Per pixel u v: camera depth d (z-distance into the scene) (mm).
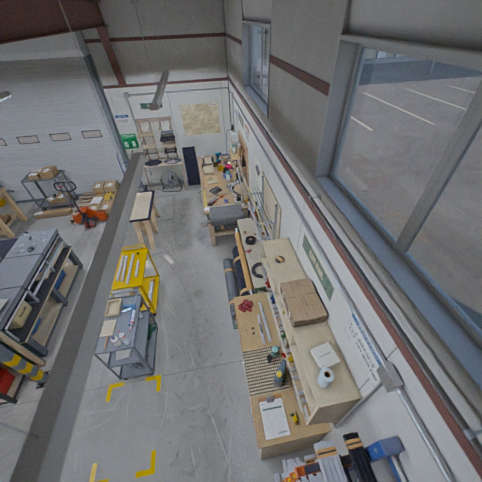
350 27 1213
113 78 5275
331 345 1769
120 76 5202
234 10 3838
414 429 1107
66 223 5908
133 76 5312
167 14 4764
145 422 2983
